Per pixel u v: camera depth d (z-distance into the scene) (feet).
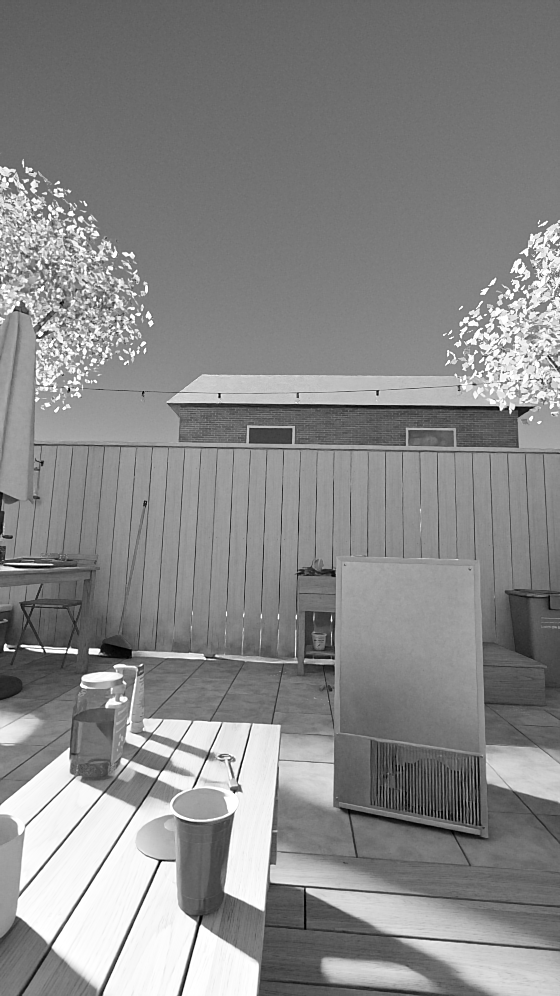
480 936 3.518
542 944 3.462
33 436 10.092
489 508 12.839
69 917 1.979
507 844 4.692
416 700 5.091
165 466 13.579
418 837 4.764
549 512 12.725
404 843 4.654
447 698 4.999
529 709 9.149
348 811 5.250
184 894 1.999
